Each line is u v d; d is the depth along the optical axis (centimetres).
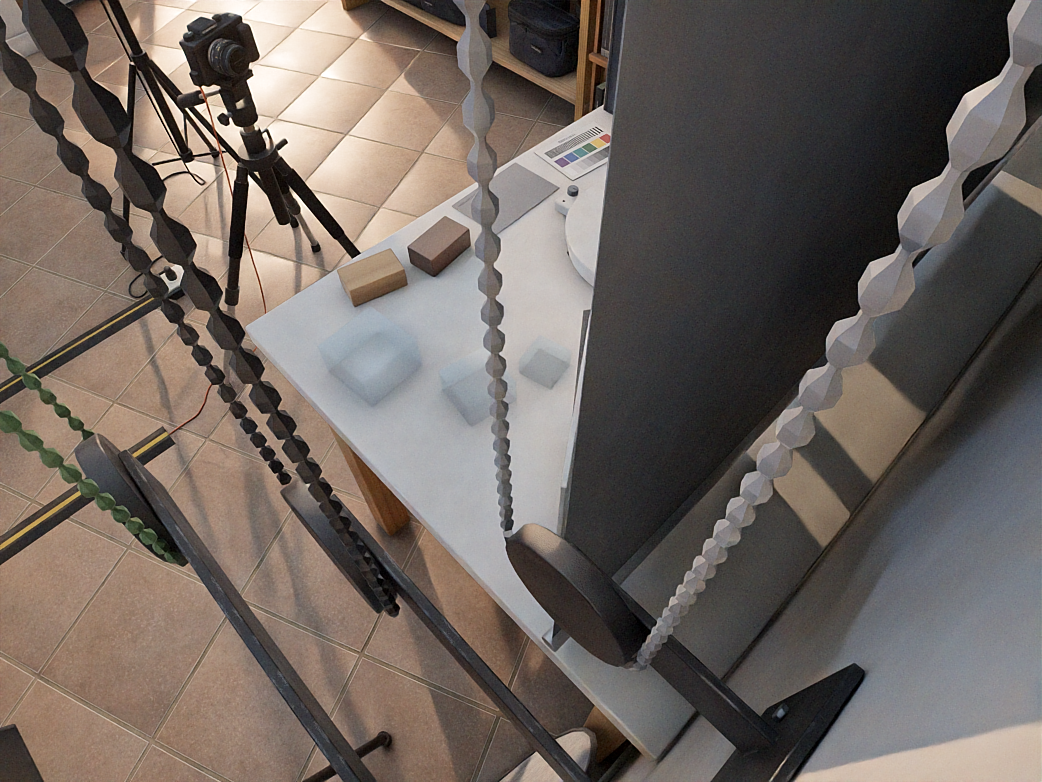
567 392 85.2
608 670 65.9
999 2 39.9
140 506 28.7
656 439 42.9
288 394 170.3
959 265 97.1
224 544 147.2
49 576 143.2
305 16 285.2
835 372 9.8
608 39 173.0
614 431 34.8
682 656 25.3
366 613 138.2
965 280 95.3
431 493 77.4
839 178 36.9
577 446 31.7
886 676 20.0
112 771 121.1
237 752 123.1
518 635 135.2
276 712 127.2
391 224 206.3
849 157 35.8
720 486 77.3
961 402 61.8
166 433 163.1
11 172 227.1
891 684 19.0
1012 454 26.8
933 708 14.9
